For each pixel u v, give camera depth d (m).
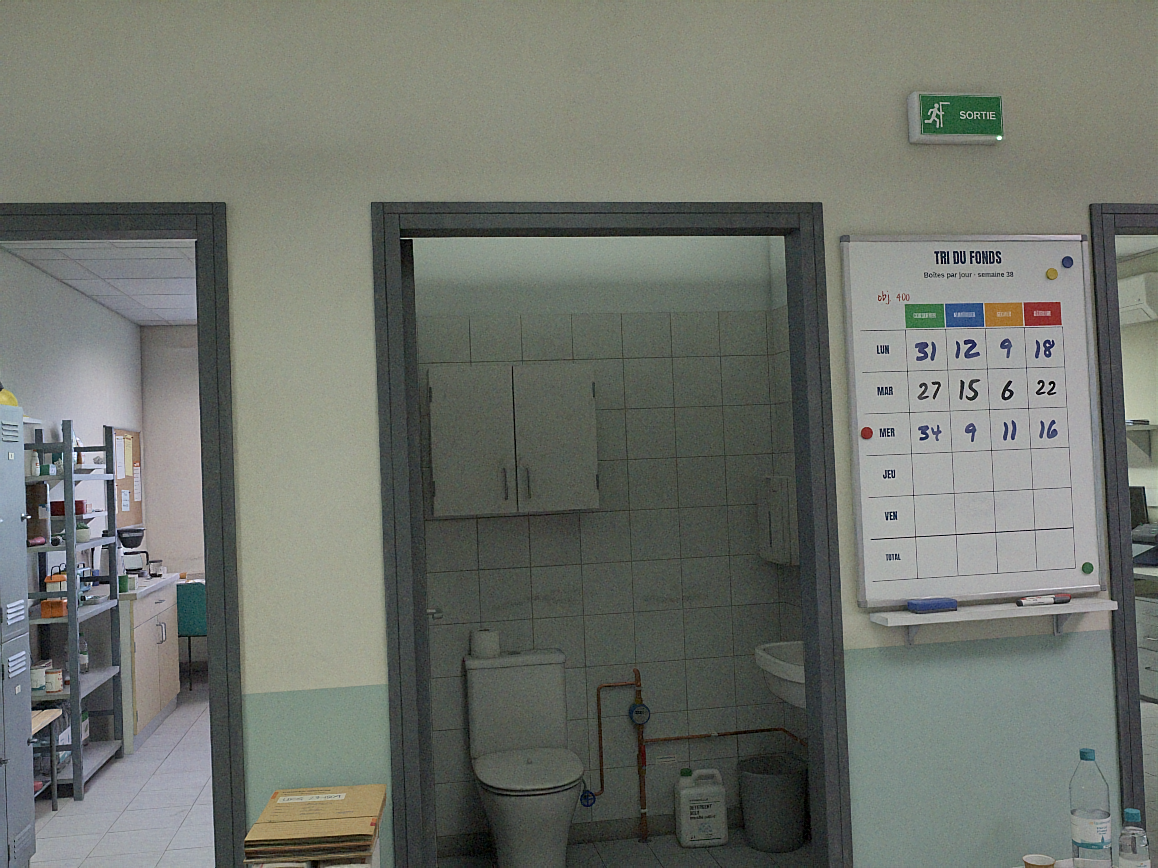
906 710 2.630
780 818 4.060
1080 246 2.739
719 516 4.406
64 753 5.257
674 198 2.577
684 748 4.347
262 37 2.427
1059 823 2.688
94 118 2.359
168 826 4.667
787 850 4.070
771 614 4.428
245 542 2.382
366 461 2.433
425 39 2.489
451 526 4.220
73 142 2.350
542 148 2.527
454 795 4.186
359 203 2.450
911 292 2.655
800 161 2.634
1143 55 2.808
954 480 2.657
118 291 6.843
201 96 2.399
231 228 2.401
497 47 2.517
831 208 2.644
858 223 2.654
